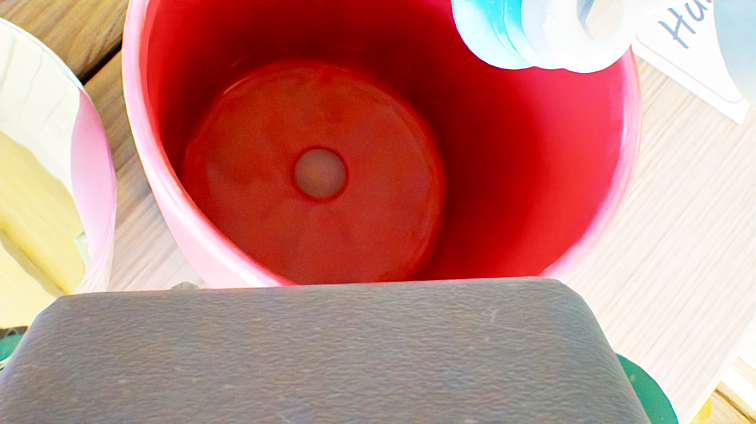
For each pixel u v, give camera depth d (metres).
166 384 0.056
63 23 0.333
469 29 0.241
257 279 0.228
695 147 0.366
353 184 0.330
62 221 0.254
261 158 0.327
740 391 0.801
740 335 0.354
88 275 0.255
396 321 0.063
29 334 0.064
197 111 0.323
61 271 0.252
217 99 0.328
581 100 0.272
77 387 0.056
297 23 0.319
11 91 0.258
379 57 0.332
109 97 0.330
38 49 0.264
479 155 0.320
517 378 0.056
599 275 0.349
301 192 0.326
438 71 0.323
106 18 0.336
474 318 0.063
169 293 0.068
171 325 0.063
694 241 0.358
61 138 0.259
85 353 0.060
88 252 0.255
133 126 0.231
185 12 0.269
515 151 0.302
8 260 0.249
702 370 0.349
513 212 0.293
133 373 0.058
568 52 0.224
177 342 0.061
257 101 0.331
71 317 0.065
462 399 0.054
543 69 0.285
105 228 0.258
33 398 0.055
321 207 0.326
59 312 0.066
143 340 0.062
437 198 0.336
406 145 0.337
